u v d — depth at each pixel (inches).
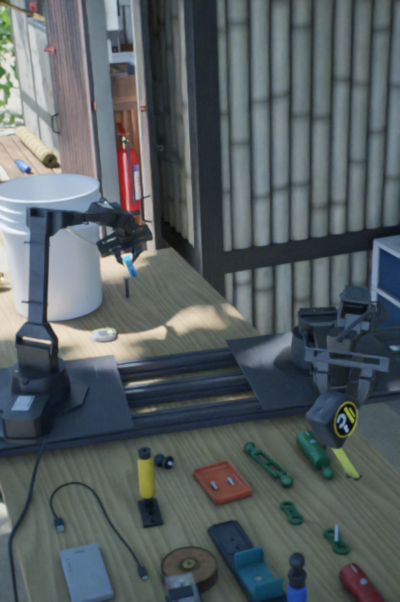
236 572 62.89
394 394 85.21
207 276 140.82
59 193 110.33
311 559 64.88
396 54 139.15
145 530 68.53
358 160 143.09
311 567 64.10
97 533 68.43
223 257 140.65
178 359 91.32
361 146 142.46
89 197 102.15
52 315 104.88
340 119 139.51
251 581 61.71
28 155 241.06
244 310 145.62
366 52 137.15
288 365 87.98
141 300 110.16
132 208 207.28
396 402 149.10
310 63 135.12
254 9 129.19
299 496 71.85
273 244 143.12
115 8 187.85
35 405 78.69
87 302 106.14
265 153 137.25
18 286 105.01
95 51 186.91
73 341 99.93
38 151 231.99
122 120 209.36
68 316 105.30
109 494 72.97
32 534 68.65
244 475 74.77
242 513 70.05
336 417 62.52
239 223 139.89
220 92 131.45
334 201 144.53
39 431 77.33
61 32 192.91
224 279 142.55
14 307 109.43
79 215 82.15
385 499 71.18
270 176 140.16
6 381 87.69
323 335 83.67
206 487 72.34
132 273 95.89
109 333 100.84
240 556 62.89
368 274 152.39
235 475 74.40
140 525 69.11
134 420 80.42
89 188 108.09
